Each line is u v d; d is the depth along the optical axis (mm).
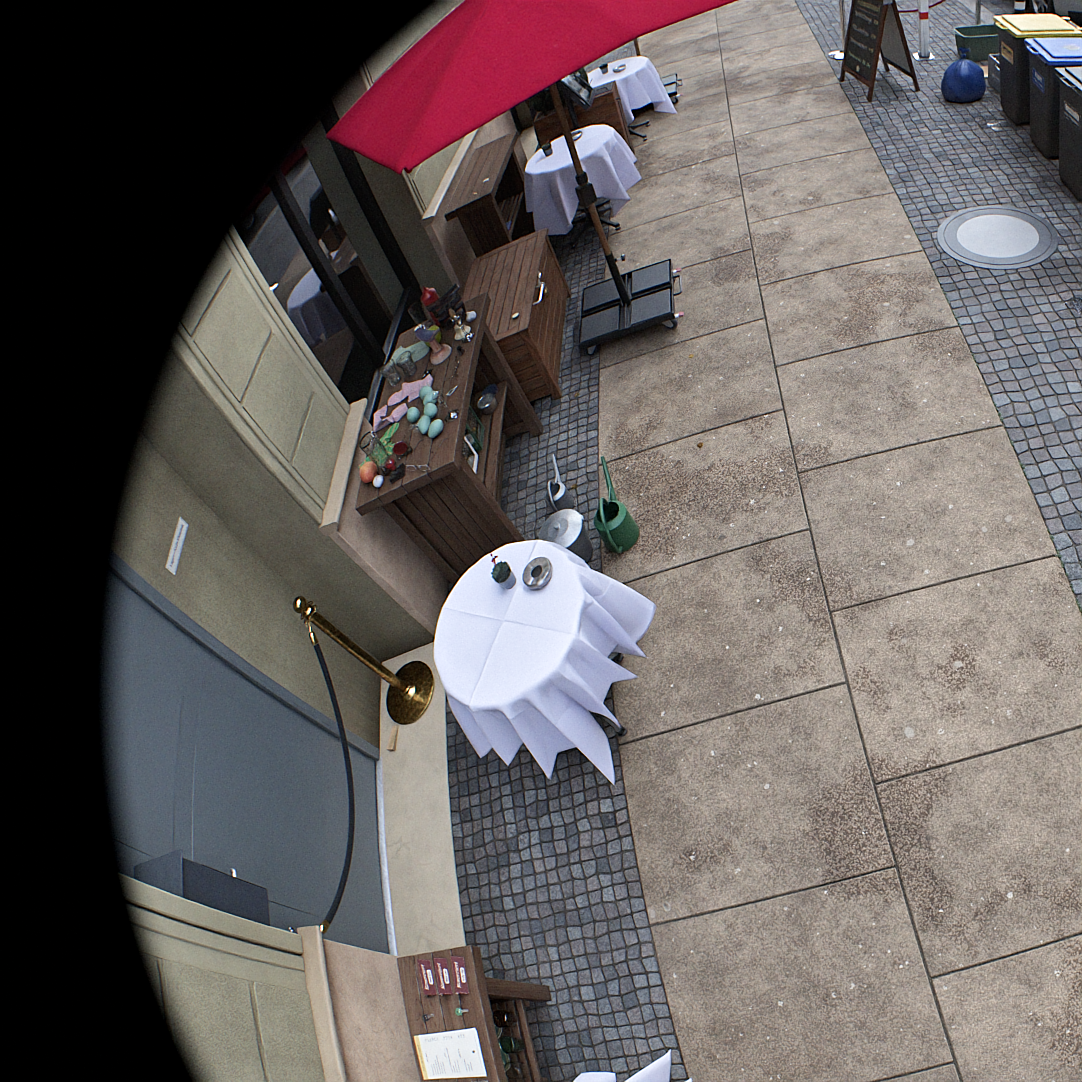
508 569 2311
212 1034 1037
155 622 1425
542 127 3881
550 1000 2535
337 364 3615
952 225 4162
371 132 1719
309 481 2077
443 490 2597
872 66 4636
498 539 2996
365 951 1908
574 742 2474
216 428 1512
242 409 1602
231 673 1875
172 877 1127
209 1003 1074
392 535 2709
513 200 3879
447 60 1584
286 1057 1316
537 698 2262
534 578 2339
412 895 2659
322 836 2299
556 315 3690
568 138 2647
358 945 2330
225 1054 1057
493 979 2172
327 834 2342
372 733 2859
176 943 1026
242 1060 1118
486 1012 1989
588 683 2484
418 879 2688
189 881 1165
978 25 5151
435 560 2904
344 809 2516
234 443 1615
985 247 4074
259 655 2056
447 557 2947
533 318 3279
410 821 2781
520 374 3393
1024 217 4209
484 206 3299
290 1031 1384
